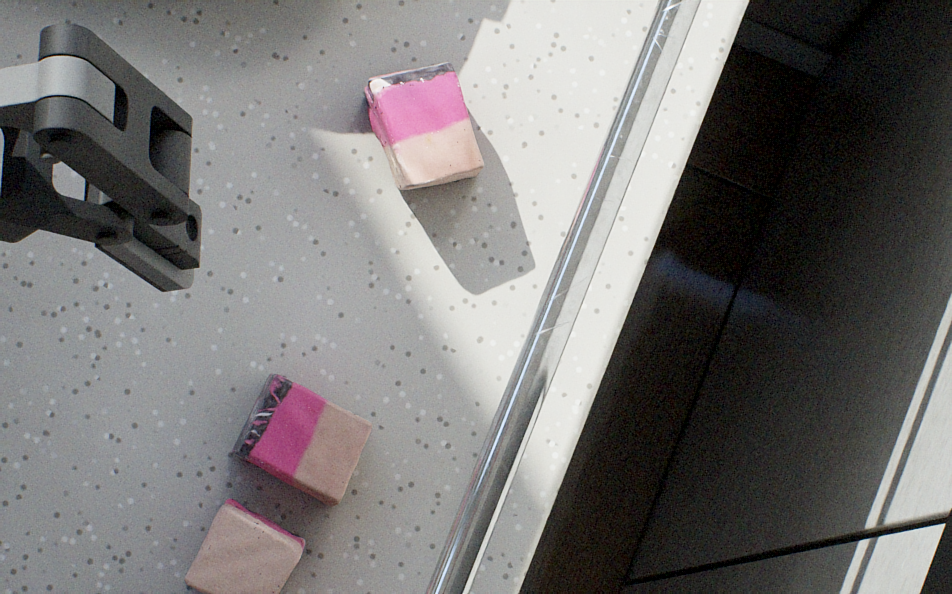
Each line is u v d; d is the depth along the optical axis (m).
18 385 0.841
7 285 0.844
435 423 0.851
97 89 0.597
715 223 1.782
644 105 0.816
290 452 0.821
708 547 1.391
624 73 0.868
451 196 0.859
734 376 1.587
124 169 0.608
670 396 1.768
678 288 1.776
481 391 0.854
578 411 0.856
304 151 0.856
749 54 1.796
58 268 0.846
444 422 0.852
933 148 1.162
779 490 1.218
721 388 1.632
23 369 0.842
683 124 0.868
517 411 0.803
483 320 0.856
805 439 1.201
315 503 0.846
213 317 0.849
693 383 1.770
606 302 0.860
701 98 0.870
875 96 1.441
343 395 0.850
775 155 1.791
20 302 0.844
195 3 0.858
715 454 1.526
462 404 0.853
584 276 0.810
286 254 0.853
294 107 0.858
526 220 0.860
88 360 0.844
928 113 1.219
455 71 0.863
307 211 0.855
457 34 0.865
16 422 0.840
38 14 0.853
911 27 1.403
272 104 0.857
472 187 0.860
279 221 0.853
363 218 0.856
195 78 0.856
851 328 1.195
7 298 0.844
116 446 0.842
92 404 0.843
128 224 0.643
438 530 0.848
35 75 0.593
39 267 0.845
